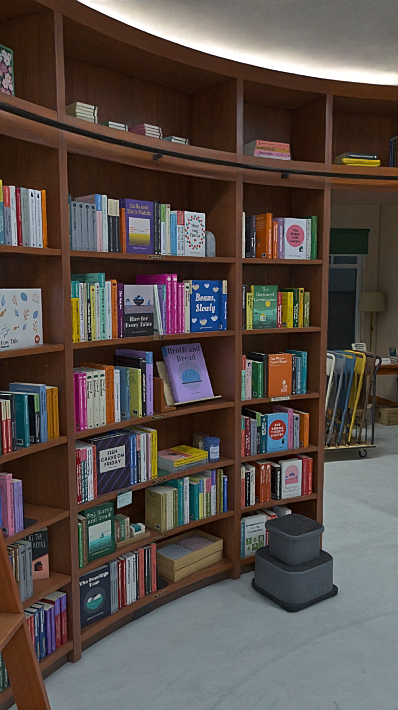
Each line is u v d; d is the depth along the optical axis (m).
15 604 1.477
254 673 2.499
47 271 2.390
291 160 3.181
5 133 2.084
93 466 2.609
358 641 2.723
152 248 2.766
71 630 2.555
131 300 2.707
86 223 2.474
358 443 5.590
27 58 2.312
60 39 2.276
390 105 3.427
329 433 5.510
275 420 3.343
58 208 2.335
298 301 3.320
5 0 2.165
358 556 3.576
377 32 2.878
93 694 2.374
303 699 2.342
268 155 3.139
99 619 2.715
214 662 2.572
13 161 2.393
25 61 2.317
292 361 3.348
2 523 2.236
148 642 2.718
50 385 2.449
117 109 2.898
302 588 2.977
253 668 2.532
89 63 2.768
